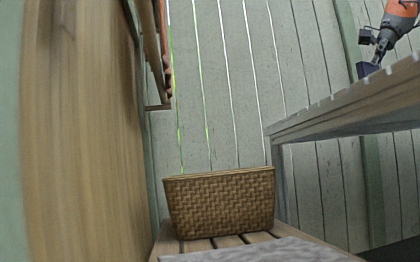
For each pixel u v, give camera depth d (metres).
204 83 1.253
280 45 1.300
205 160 1.215
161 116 1.222
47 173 0.288
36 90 0.273
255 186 0.721
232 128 1.239
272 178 0.732
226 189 0.715
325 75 1.301
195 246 0.646
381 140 1.288
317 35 1.322
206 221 0.708
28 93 0.261
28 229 0.227
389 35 1.004
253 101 1.260
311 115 0.695
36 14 0.274
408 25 1.006
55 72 0.336
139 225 0.850
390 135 1.295
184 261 0.524
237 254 0.537
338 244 1.215
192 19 1.283
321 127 0.671
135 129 0.986
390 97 0.430
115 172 0.629
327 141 1.265
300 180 1.235
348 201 1.241
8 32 0.170
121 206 0.651
